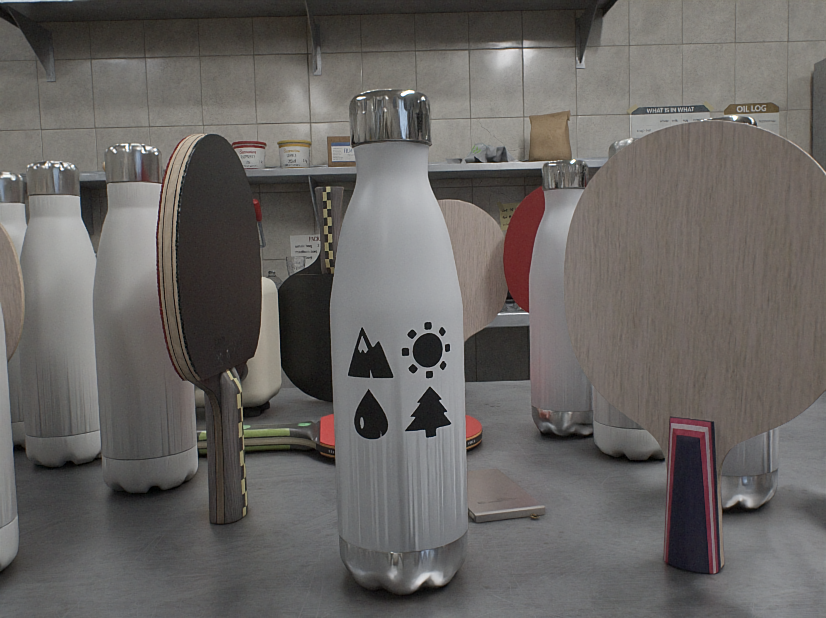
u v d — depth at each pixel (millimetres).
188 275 418
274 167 2694
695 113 2721
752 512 472
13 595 384
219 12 2603
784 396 361
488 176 2662
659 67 2709
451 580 386
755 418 371
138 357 530
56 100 2677
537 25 2689
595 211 416
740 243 369
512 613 349
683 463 387
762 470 464
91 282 629
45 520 495
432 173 2509
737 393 375
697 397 388
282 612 357
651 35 2700
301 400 886
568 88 2708
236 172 505
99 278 535
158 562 420
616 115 2719
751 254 366
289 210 2722
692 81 2715
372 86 2695
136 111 2686
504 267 855
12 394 674
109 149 537
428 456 359
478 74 2698
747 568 390
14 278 582
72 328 614
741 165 366
